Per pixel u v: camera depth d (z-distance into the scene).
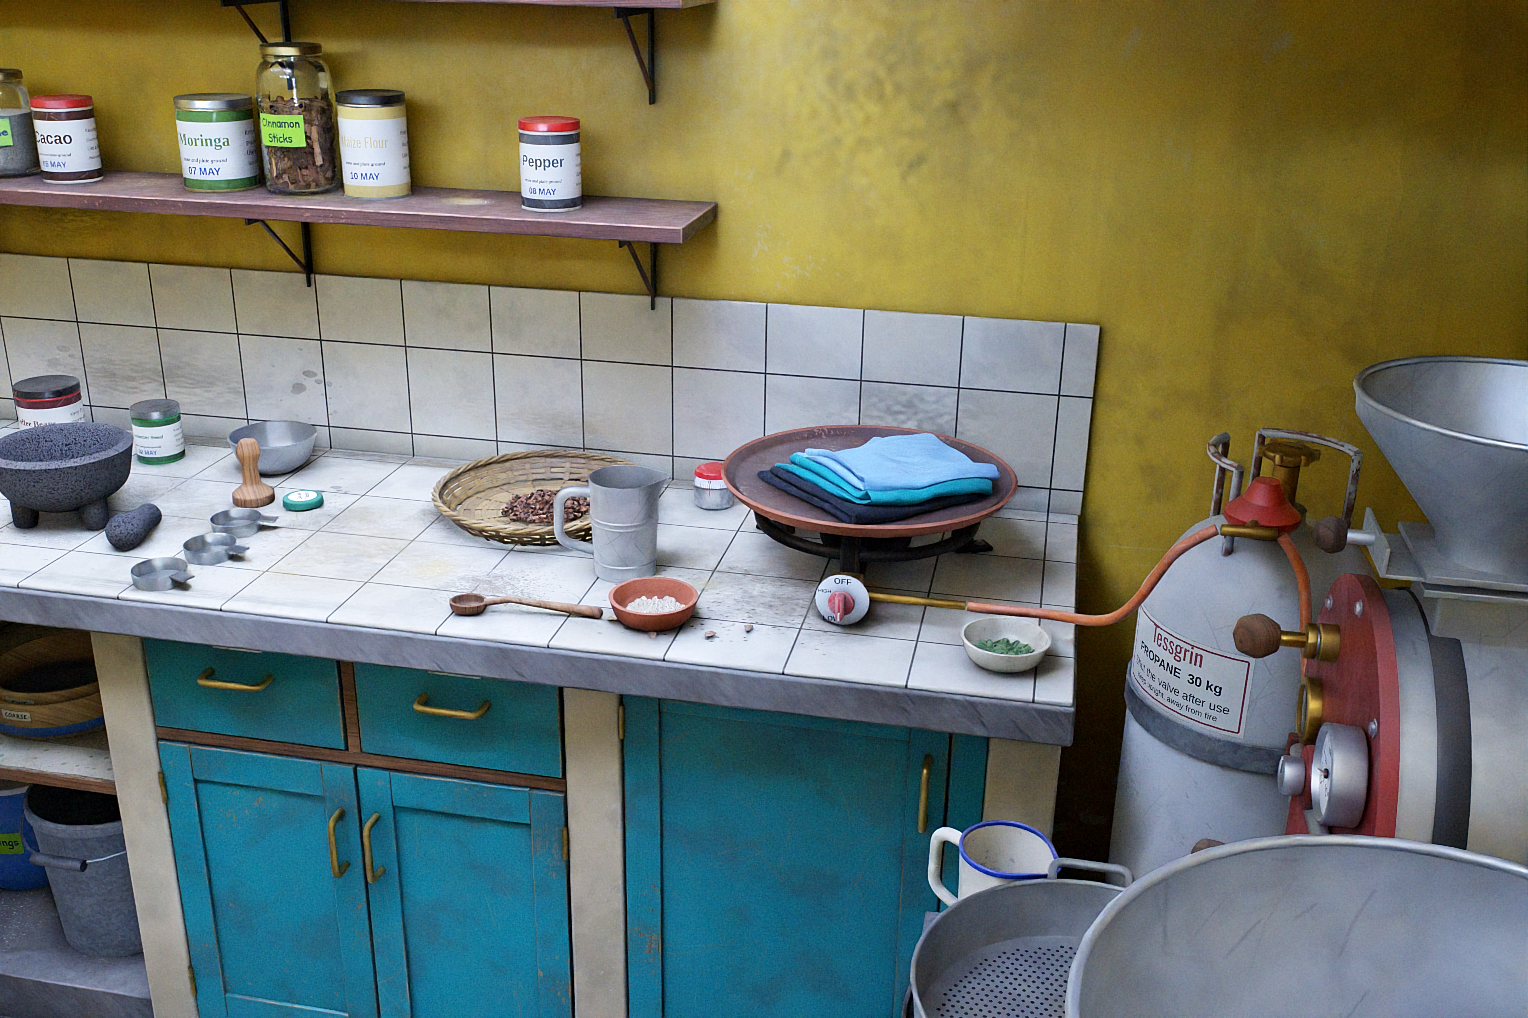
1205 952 0.711
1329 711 1.291
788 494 2.007
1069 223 2.142
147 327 2.505
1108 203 2.121
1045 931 1.562
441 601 1.962
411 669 1.997
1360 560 1.752
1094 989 0.655
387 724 2.038
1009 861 1.711
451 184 2.315
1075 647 1.884
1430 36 1.960
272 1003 2.273
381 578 2.027
